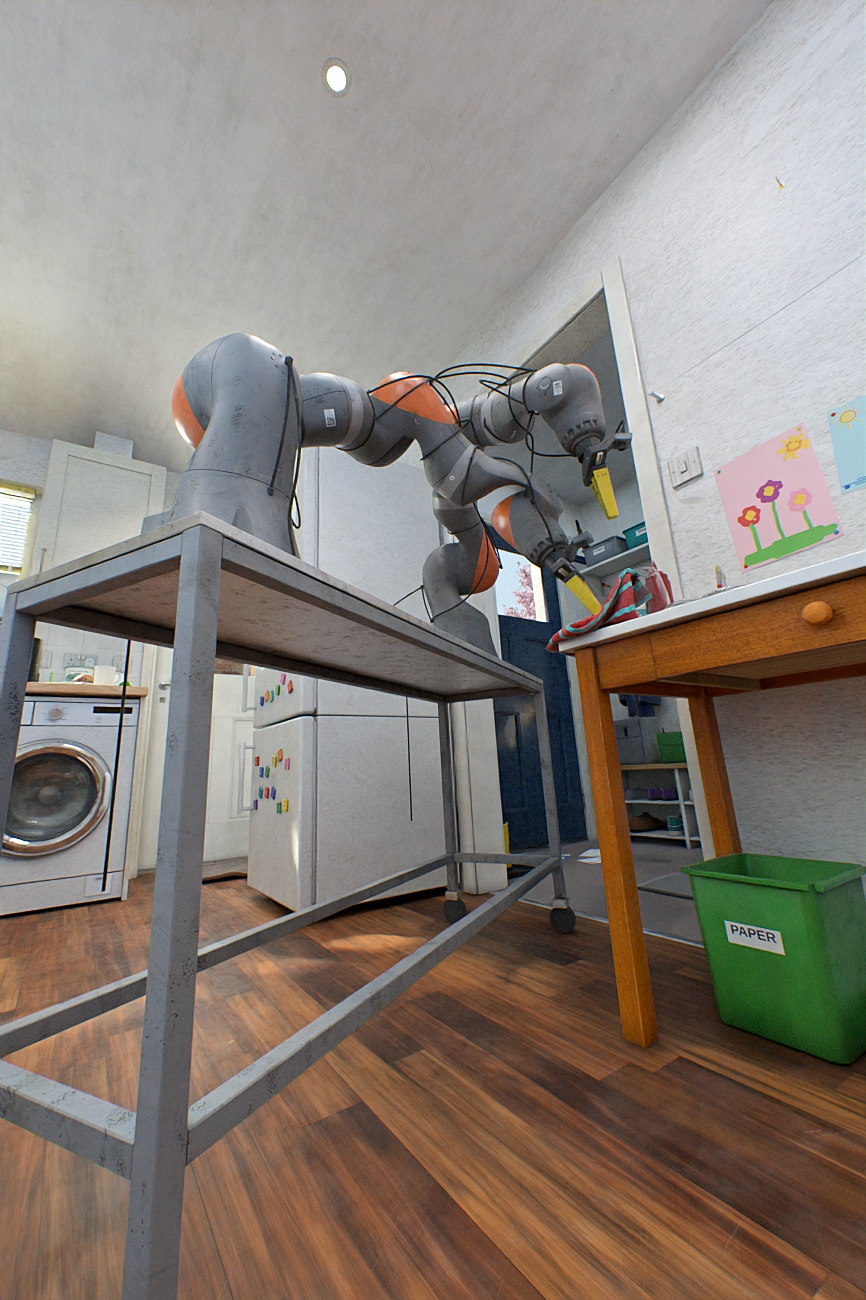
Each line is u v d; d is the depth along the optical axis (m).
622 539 3.388
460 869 1.996
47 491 2.490
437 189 1.721
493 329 2.205
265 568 0.576
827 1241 0.496
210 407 0.774
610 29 1.364
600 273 1.707
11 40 1.331
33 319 2.124
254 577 0.575
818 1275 0.464
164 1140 0.379
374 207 1.766
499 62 1.418
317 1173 0.612
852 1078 0.740
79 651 2.706
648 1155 0.615
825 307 1.156
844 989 0.802
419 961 0.729
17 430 2.775
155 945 0.415
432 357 2.421
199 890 0.437
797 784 1.107
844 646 0.786
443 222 1.826
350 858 1.745
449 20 1.333
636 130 1.586
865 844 1.002
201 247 1.870
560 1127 0.669
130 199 1.706
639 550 3.188
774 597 0.761
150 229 1.801
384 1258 0.501
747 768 1.192
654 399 1.503
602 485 1.058
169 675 3.086
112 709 2.248
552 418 1.123
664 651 0.893
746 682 1.089
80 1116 0.419
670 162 1.541
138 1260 0.361
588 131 1.583
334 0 1.289
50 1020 0.610
